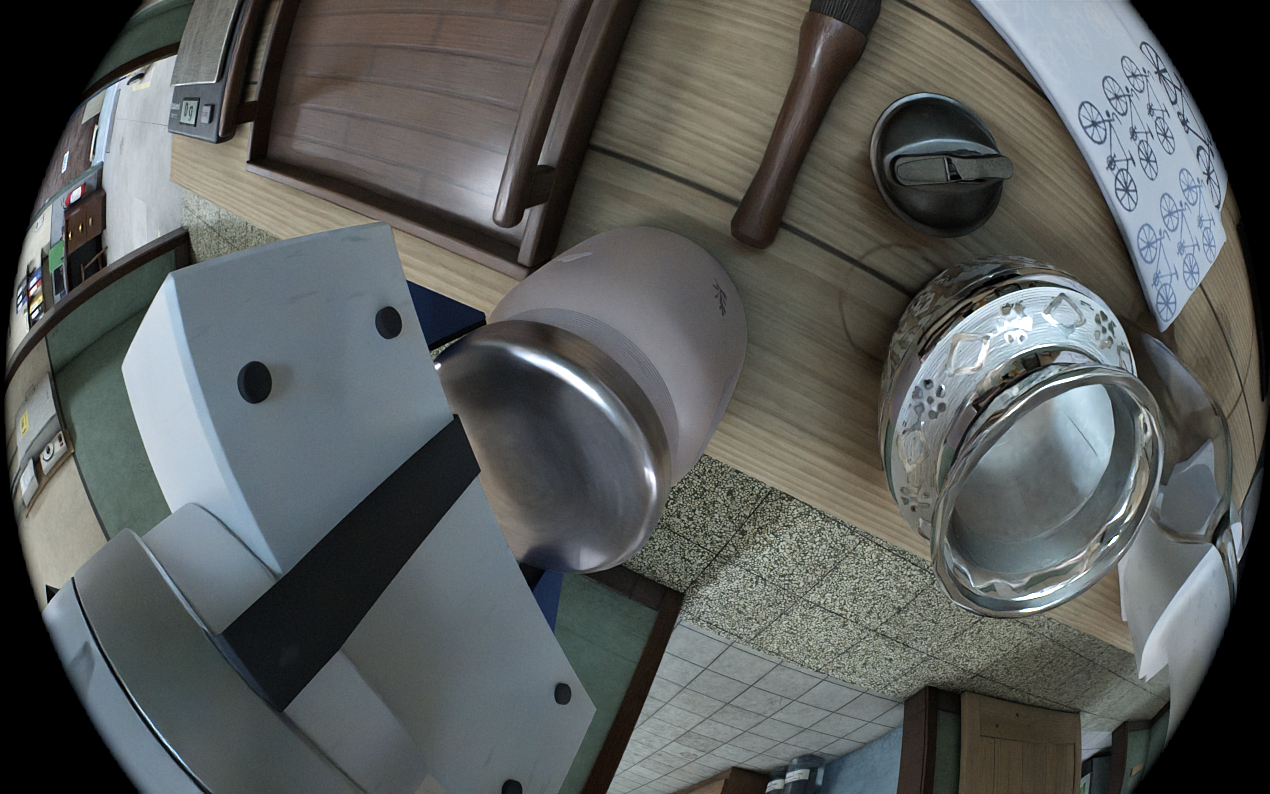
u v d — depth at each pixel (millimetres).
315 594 53
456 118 208
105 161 1991
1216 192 63
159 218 1743
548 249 224
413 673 74
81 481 780
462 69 194
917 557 1196
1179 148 75
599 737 1073
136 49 565
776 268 206
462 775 75
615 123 197
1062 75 101
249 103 209
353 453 75
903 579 1244
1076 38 87
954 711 1334
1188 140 65
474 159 216
